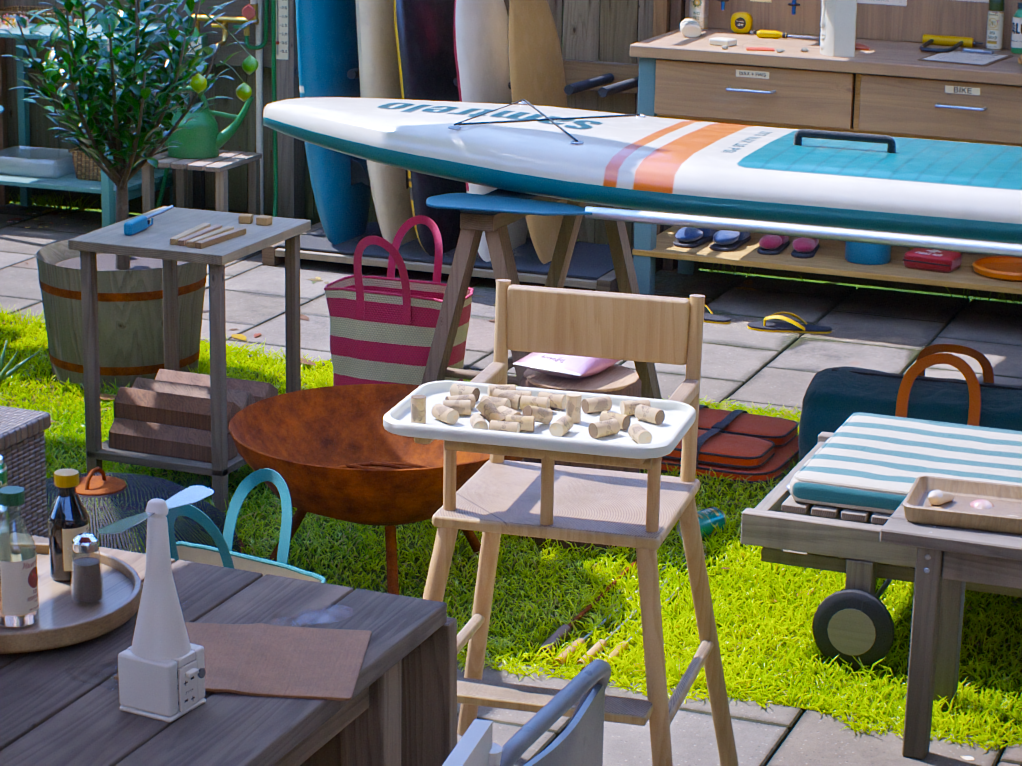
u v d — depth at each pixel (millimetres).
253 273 8245
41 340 7268
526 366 5449
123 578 3016
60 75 6640
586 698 2800
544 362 5441
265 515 5644
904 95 7387
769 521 4820
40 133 9307
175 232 5719
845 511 4799
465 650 4845
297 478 4914
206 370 6986
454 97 8317
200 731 2622
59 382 6821
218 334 5553
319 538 5544
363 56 8060
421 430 3662
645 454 3576
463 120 6054
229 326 7503
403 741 3123
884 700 4629
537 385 5447
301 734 2664
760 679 4738
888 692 4677
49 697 2704
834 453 4990
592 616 5009
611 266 8108
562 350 4089
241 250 5561
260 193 8859
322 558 5410
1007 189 5435
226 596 3039
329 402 5454
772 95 7547
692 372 4032
